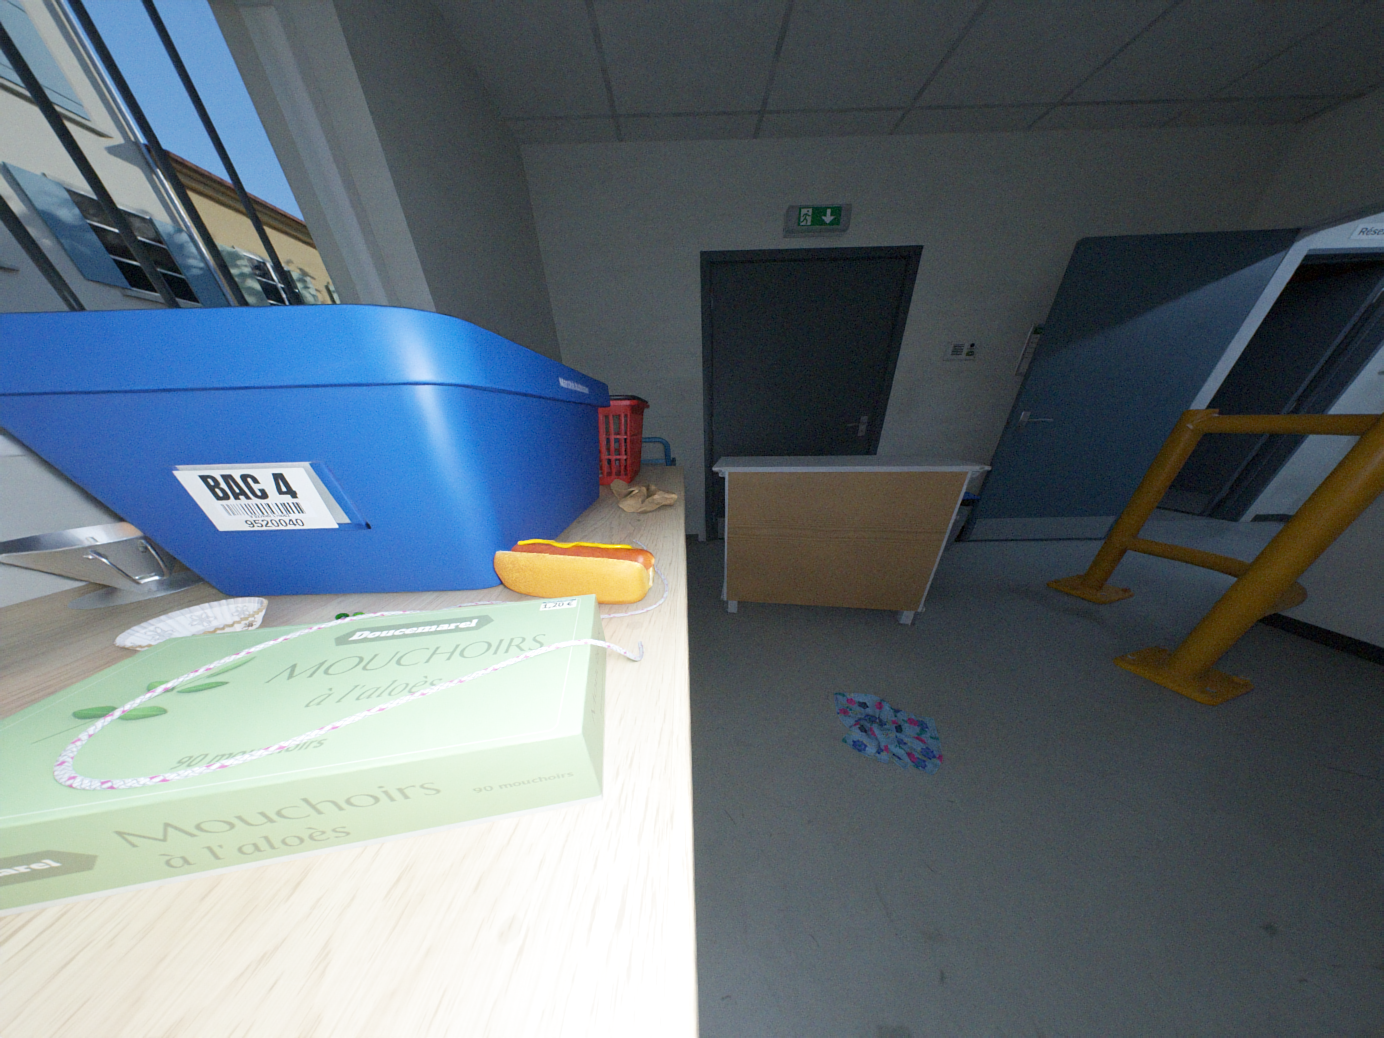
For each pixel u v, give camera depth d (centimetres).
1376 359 217.4
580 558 29.1
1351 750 92.6
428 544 31.3
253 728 13.4
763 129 154.7
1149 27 117.3
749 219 173.4
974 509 235.4
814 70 128.8
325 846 13.4
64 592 37.2
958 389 213.6
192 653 18.1
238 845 12.5
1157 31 118.7
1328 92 143.9
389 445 25.9
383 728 13.3
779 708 110.9
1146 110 150.3
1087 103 146.0
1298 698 109.3
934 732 101.0
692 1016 9.8
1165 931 61.6
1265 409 253.6
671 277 184.4
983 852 73.3
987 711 107.6
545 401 41.9
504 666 16.1
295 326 19.9
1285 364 244.4
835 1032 52.5
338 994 10.3
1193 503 291.9
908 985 56.6
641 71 127.4
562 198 168.7
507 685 15.3
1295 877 68.2
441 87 106.2
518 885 12.6
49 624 31.0
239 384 21.5
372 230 90.3
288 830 12.6
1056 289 189.4
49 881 11.7
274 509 27.8
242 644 18.7
